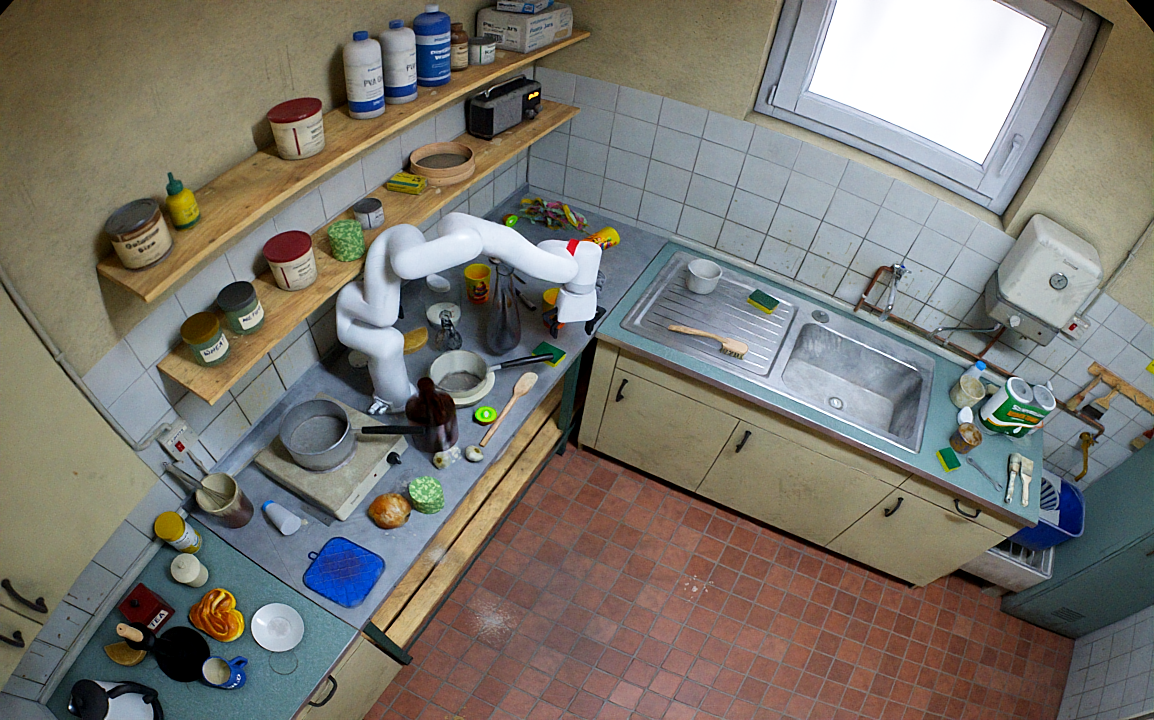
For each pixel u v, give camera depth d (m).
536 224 2.262
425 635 2.127
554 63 1.857
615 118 1.947
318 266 1.360
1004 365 1.906
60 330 0.863
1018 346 1.813
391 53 1.131
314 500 1.449
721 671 2.112
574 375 2.161
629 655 2.142
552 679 2.064
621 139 2.008
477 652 2.105
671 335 1.966
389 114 1.222
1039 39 1.085
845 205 1.800
